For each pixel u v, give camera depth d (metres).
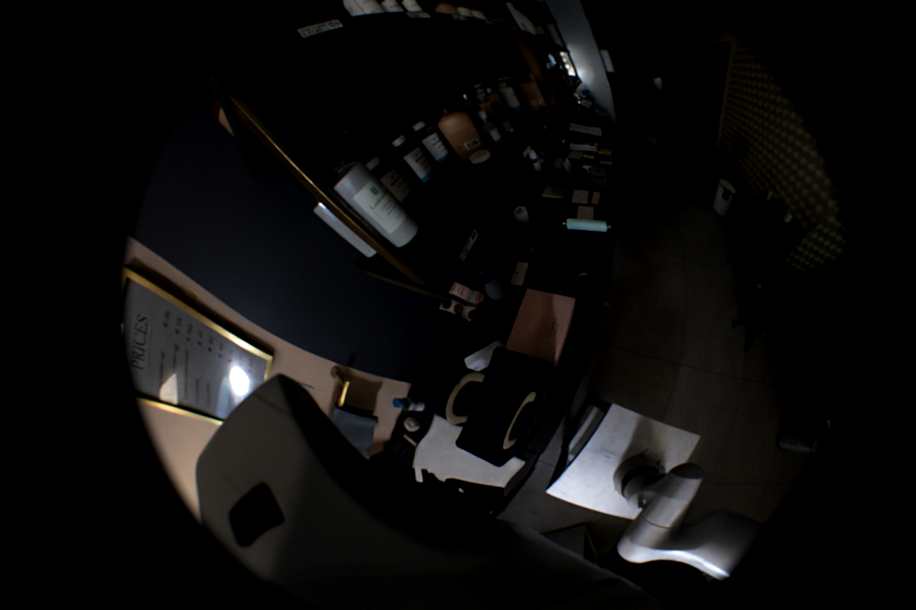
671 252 1.242
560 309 0.502
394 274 0.313
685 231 1.219
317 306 0.337
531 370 0.527
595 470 0.421
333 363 0.401
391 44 0.081
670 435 0.347
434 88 0.364
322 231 0.311
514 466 0.410
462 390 0.563
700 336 0.882
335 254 0.354
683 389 0.813
